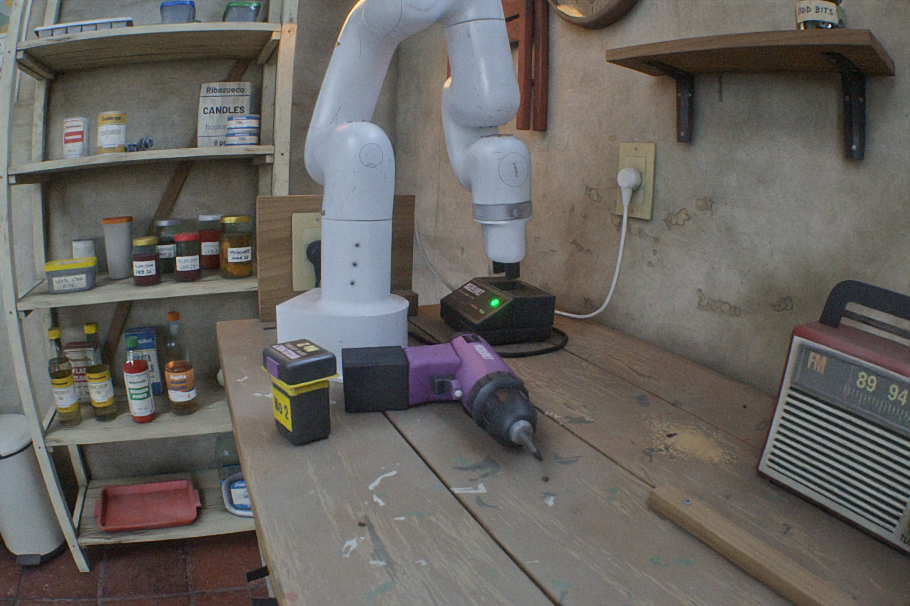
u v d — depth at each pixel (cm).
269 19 132.7
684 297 69.5
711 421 49.1
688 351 69.4
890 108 36.0
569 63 85.7
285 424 43.4
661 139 69.7
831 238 46.8
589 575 28.6
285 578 27.6
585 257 88.8
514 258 66.2
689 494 36.6
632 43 71.1
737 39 43.5
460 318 74.1
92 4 110.2
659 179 71.4
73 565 118.8
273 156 117.6
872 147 39.5
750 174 56.5
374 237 56.4
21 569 108.6
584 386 58.5
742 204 58.4
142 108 128.2
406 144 155.5
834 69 39.8
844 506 28.9
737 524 32.0
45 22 101.6
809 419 32.6
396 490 37.9
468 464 41.9
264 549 32.4
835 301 33.6
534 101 93.4
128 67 122.4
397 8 51.0
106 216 131.9
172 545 139.8
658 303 74.3
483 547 31.6
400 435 46.4
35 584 105.2
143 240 113.1
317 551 30.4
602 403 54.0
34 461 116.3
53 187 121.6
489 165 62.0
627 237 79.1
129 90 124.7
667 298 72.5
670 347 72.6
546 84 91.6
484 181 63.2
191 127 136.6
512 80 59.0
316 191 158.5
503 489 38.4
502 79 58.1
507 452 44.0
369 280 57.4
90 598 108.3
